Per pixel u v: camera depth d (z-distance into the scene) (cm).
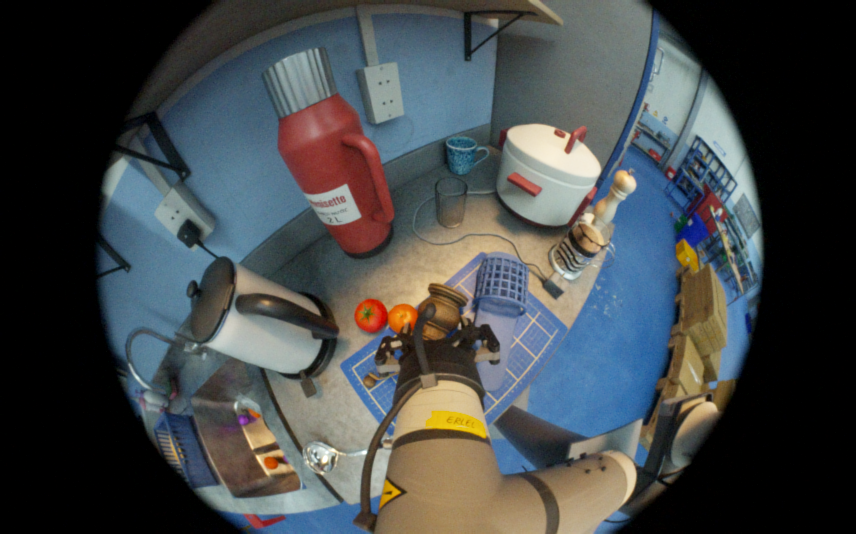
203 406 18.9
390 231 40.3
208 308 11.3
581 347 93.0
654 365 66.8
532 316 30.7
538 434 32.9
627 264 120.0
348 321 32.8
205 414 17.5
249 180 24.6
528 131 31.4
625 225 144.7
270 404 22.6
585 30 13.1
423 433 7.2
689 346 44.4
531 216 38.5
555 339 27.8
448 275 36.8
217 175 18.8
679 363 44.5
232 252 28.9
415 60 28.8
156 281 12.5
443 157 54.9
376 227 34.7
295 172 20.6
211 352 26.4
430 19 21.2
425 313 8.3
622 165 222.3
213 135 14.1
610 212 31.2
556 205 33.2
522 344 28.3
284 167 28.7
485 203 46.9
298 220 36.8
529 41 26.4
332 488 14.6
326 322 21.7
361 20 15.5
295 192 33.9
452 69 35.2
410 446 6.5
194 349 21.6
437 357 13.6
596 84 23.0
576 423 65.9
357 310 29.6
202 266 23.4
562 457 18.9
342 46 18.8
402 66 28.6
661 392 48.3
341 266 39.4
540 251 38.2
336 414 23.3
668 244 124.6
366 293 35.7
